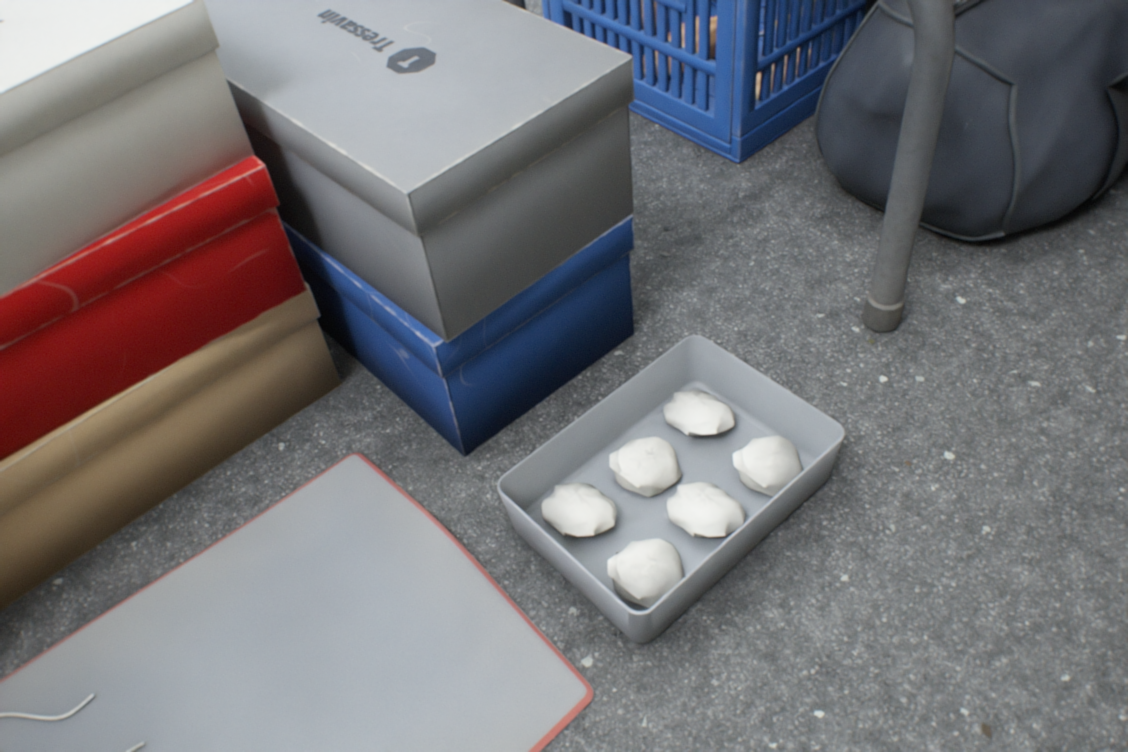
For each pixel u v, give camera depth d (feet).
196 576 2.243
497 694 1.980
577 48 2.129
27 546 2.203
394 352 2.392
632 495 2.290
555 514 2.189
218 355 2.300
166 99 1.929
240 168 2.102
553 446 2.242
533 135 1.984
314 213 2.278
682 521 2.162
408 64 2.145
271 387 2.475
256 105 2.132
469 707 1.967
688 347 2.435
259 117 2.161
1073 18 2.480
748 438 2.377
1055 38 2.482
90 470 2.223
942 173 2.570
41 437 2.103
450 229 1.959
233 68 2.205
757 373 2.316
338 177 2.018
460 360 2.206
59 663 2.115
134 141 1.923
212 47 1.936
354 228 2.142
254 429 2.507
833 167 2.855
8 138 1.736
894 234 2.364
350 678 2.035
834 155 2.825
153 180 1.992
